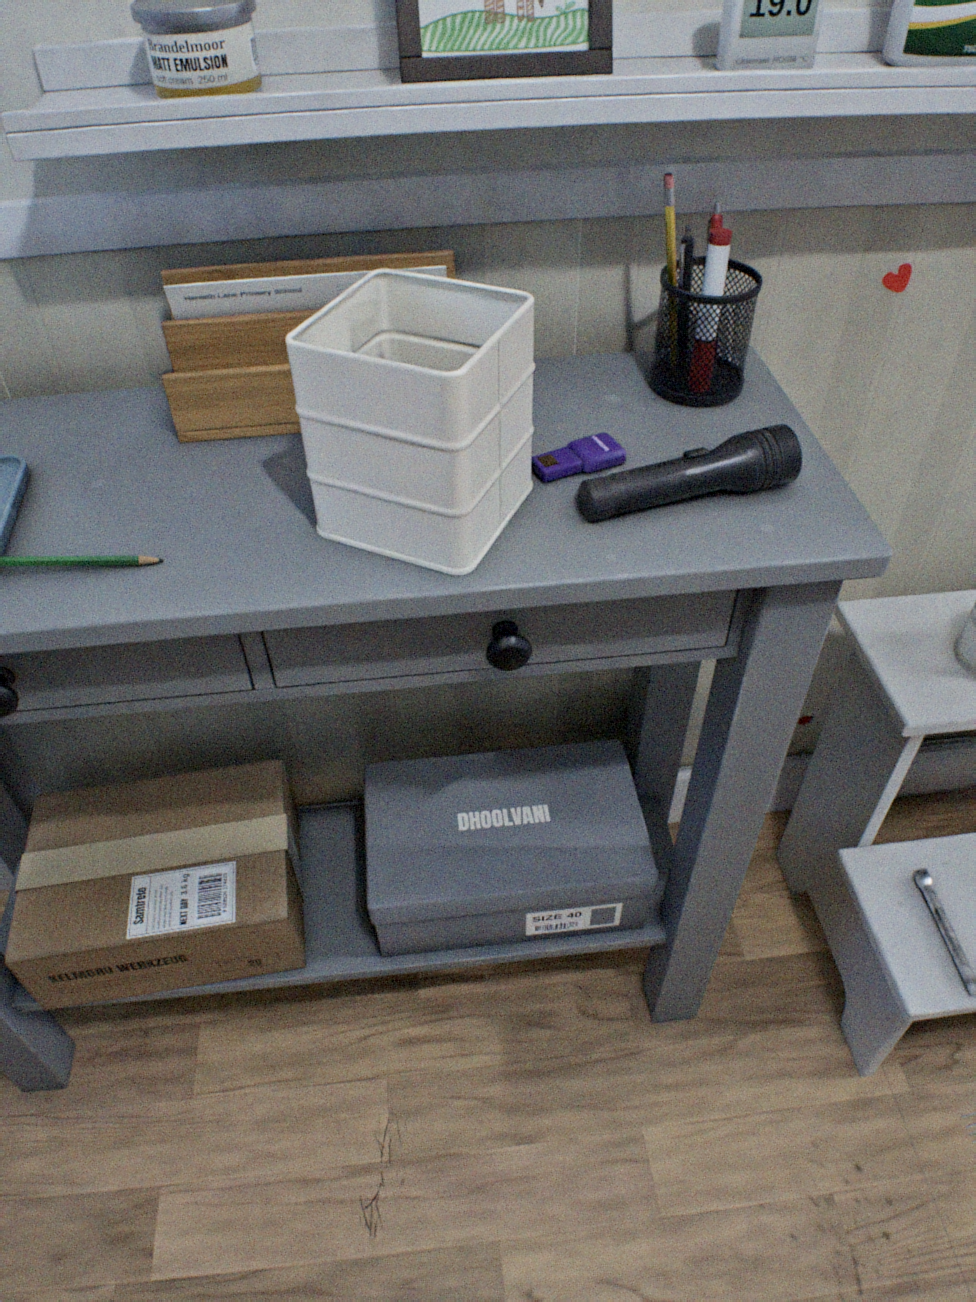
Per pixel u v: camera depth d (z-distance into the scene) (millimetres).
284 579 630
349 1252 1024
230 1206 1059
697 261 771
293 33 659
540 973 1262
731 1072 1160
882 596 1154
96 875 1015
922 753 1243
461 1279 1004
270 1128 1122
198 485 713
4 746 1080
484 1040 1197
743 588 646
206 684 705
